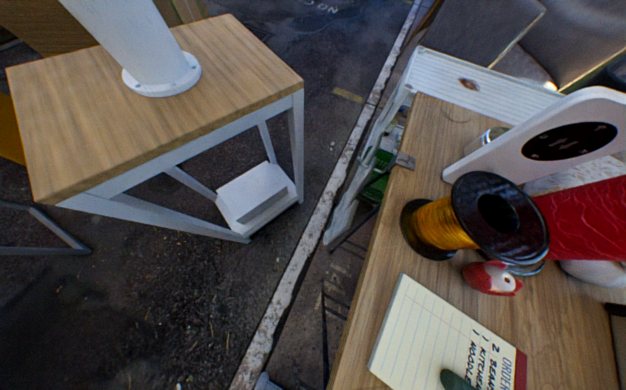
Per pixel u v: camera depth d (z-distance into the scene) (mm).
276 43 1662
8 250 579
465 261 202
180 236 869
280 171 901
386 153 900
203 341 708
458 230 148
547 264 208
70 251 734
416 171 251
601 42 785
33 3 609
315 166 1109
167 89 248
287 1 2053
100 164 202
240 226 767
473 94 688
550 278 201
